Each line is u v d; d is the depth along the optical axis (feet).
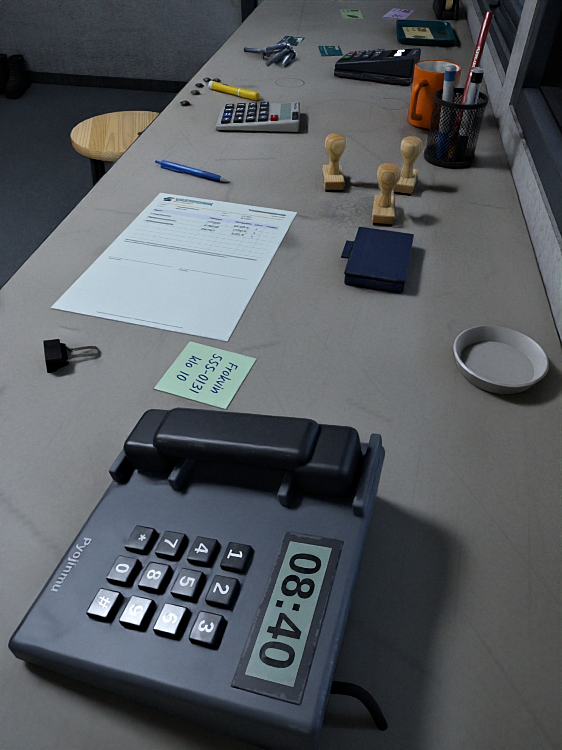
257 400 1.774
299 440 1.260
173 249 2.403
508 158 3.132
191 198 2.739
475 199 2.775
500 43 3.959
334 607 1.086
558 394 1.810
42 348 1.939
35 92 12.685
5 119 11.485
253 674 1.015
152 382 1.826
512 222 2.614
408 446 1.648
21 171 9.751
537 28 2.909
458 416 1.736
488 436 1.679
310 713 0.954
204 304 2.126
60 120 11.483
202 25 11.795
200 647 1.076
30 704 1.150
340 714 1.144
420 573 1.365
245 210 2.659
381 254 2.281
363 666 1.211
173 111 3.596
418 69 3.254
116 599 1.170
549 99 2.897
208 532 1.273
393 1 6.058
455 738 1.116
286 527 1.245
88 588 1.220
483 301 2.167
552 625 1.279
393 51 4.054
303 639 1.046
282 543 1.212
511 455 1.629
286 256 2.380
